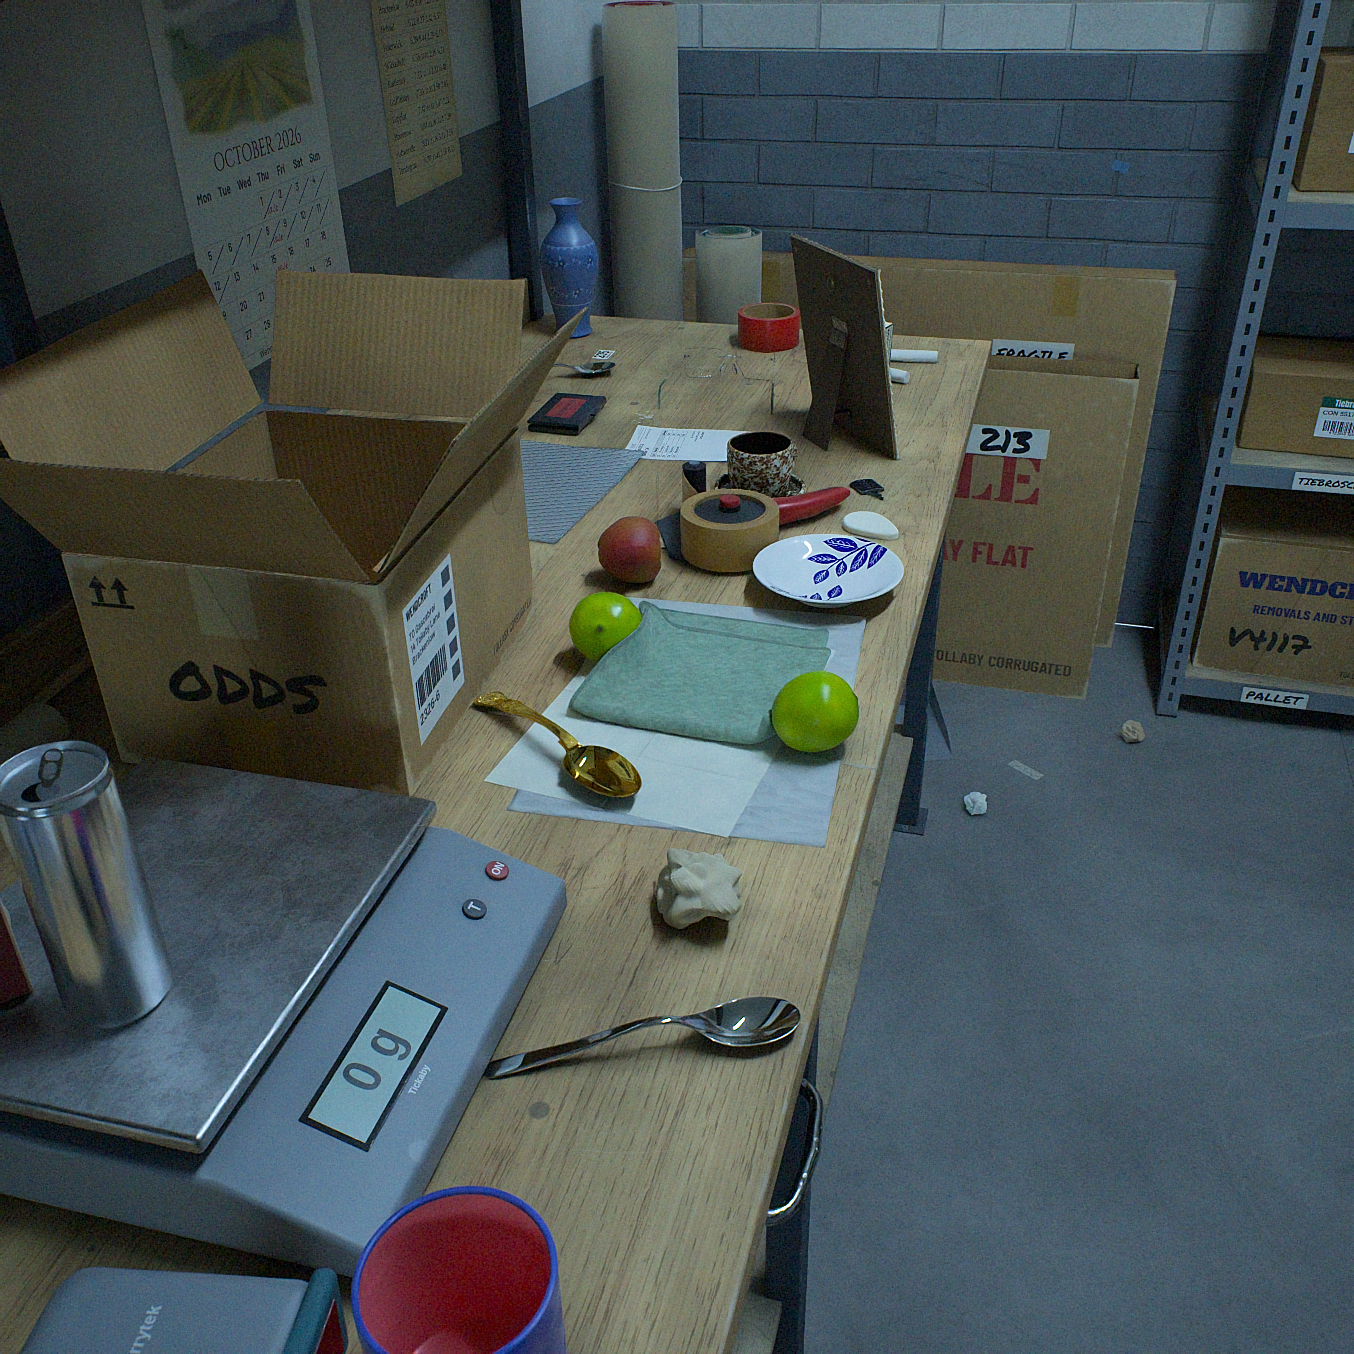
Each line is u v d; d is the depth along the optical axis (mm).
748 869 972
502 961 844
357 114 1627
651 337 2069
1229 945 2169
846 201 2772
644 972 884
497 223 2059
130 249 1266
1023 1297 1651
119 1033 730
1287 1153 1825
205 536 932
